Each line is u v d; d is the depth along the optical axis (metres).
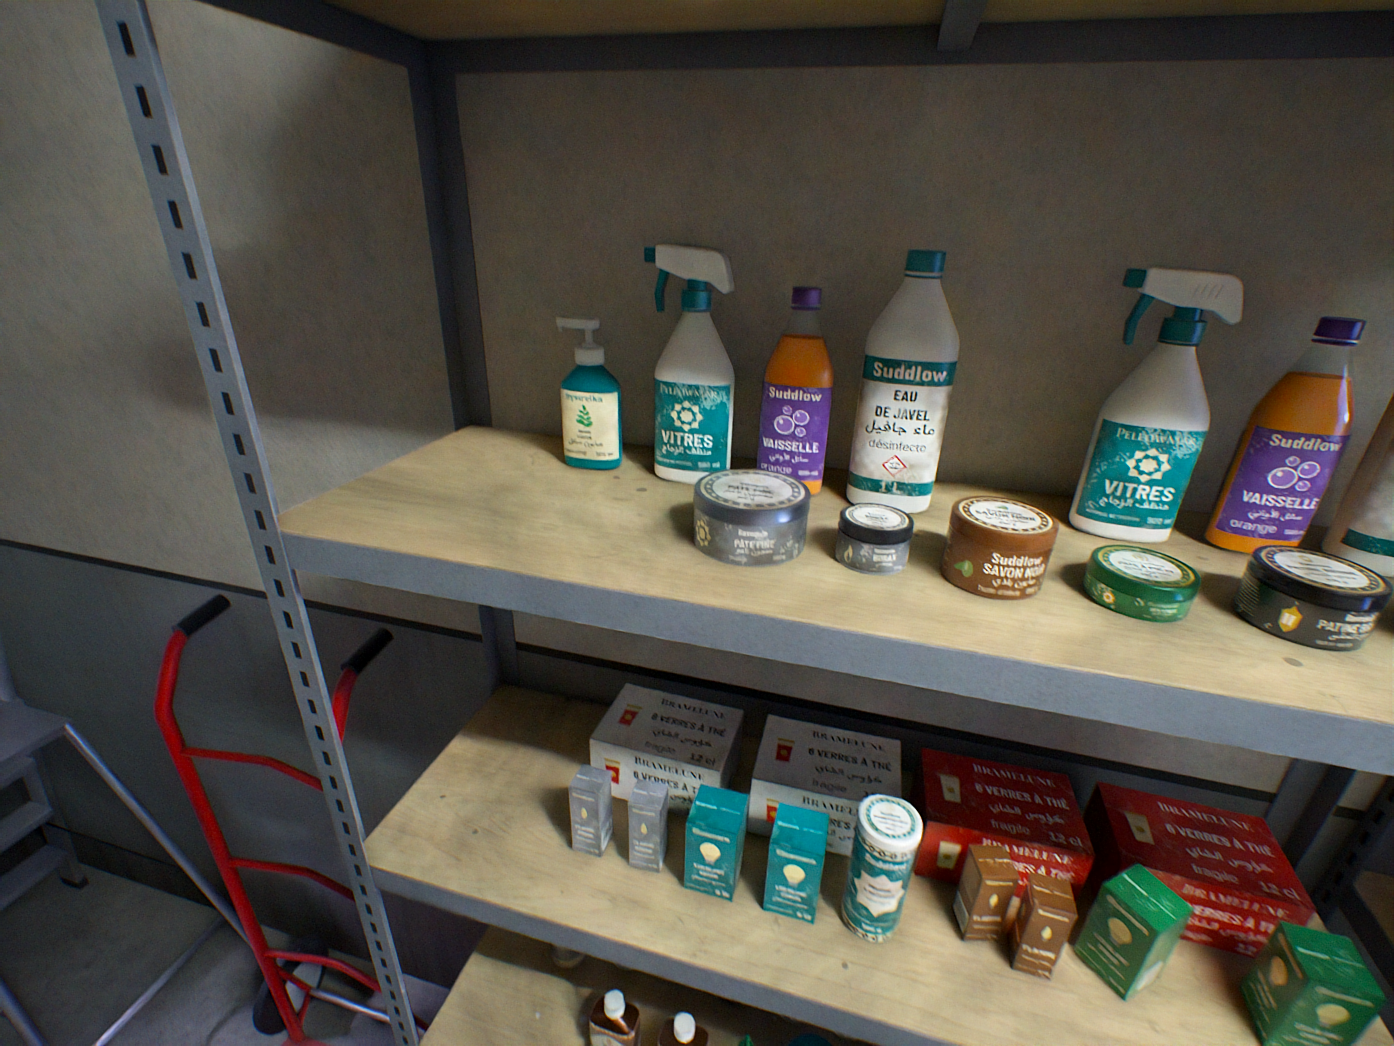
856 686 0.986
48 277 1.083
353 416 1.032
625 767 0.919
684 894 0.816
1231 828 0.813
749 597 0.551
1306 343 0.674
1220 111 0.620
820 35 0.671
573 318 0.754
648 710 0.974
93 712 1.599
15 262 1.089
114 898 1.874
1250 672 0.479
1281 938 0.680
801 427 0.718
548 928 0.786
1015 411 0.773
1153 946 0.678
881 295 0.761
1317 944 0.664
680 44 0.706
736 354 0.833
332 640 1.259
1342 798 0.857
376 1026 1.602
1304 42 0.580
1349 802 0.857
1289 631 0.514
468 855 0.856
